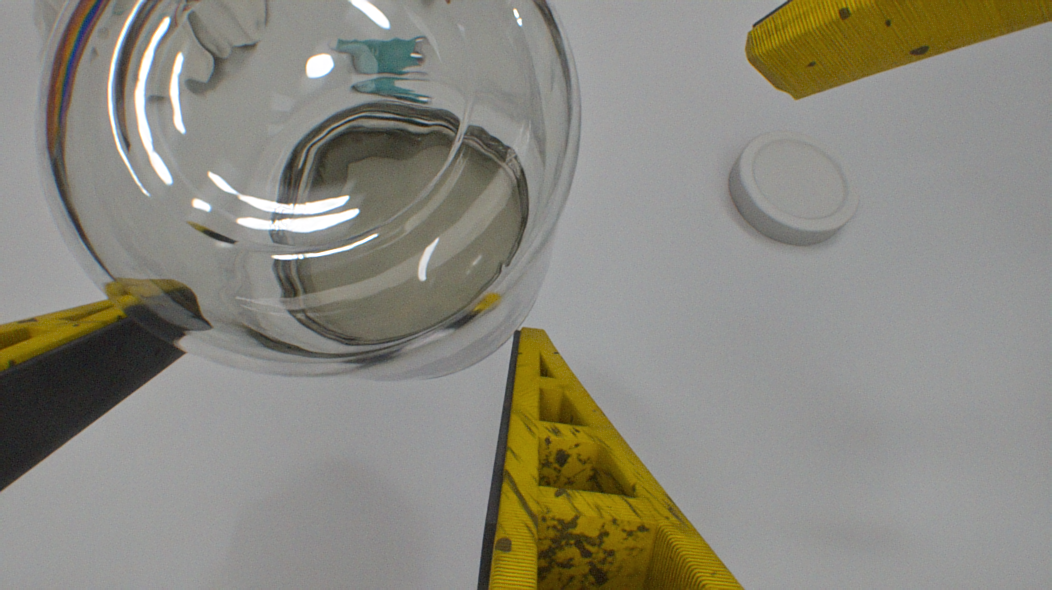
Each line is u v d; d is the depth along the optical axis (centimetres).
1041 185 35.8
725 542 24.8
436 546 23.5
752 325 29.4
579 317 28.5
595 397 26.9
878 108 37.1
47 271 26.6
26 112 30.0
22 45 31.8
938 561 25.4
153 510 22.9
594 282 29.5
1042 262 33.2
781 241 31.7
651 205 31.9
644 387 27.4
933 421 28.2
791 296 30.4
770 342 29.1
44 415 7.1
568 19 37.5
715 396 27.6
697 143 34.2
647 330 28.6
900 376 29.1
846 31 6.3
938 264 32.3
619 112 34.6
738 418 27.2
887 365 29.3
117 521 22.6
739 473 26.1
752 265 31.0
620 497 5.5
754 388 28.0
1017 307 31.7
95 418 7.9
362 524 23.5
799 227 30.5
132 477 23.3
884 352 29.6
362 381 26.0
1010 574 25.5
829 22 6.2
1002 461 27.8
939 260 32.5
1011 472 27.6
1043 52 41.4
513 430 6.5
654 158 33.3
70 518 22.5
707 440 26.6
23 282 26.2
